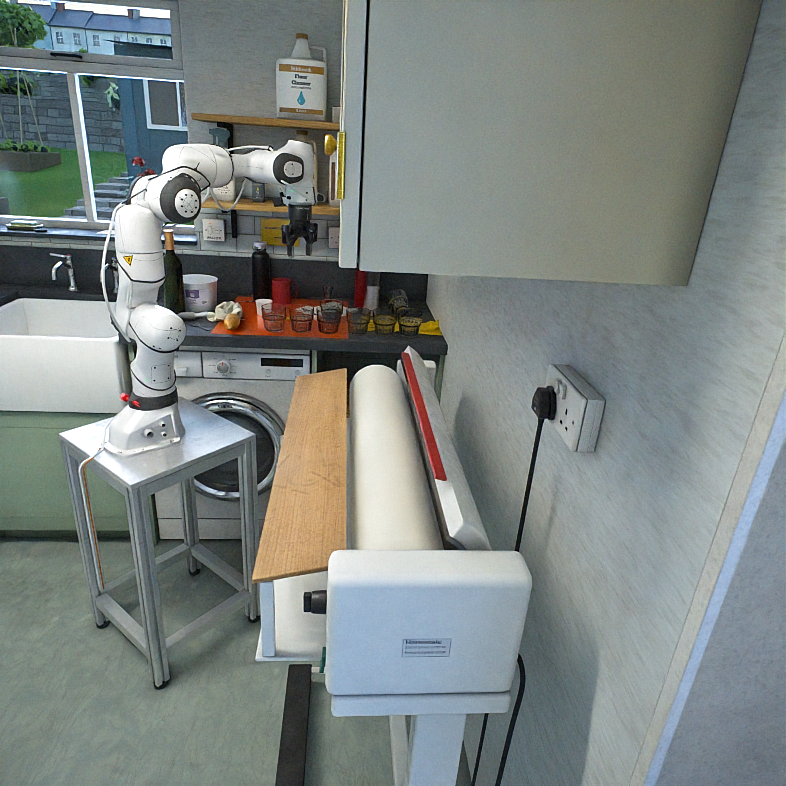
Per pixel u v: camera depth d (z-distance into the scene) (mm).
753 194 526
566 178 567
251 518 1782
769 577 565
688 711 635
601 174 568
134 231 1386
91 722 1584
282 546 879
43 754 1495
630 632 721
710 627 586
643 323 711
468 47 516
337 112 2124
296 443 1189
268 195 2361
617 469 767
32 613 1927
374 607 760
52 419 2022
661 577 656
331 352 2649
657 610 662
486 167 558
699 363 598
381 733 1608
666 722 640
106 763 1484
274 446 2124
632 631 716
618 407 769
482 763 1399
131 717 1605
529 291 1150
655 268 610
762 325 510
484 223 579
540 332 1079
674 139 560
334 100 2241
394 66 518
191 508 2042
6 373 1925
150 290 1483
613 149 560
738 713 643
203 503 2248
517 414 1204
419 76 523
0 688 1663
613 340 789
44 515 2169
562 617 936
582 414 807
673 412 642
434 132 542
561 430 869
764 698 636
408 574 757
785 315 484
